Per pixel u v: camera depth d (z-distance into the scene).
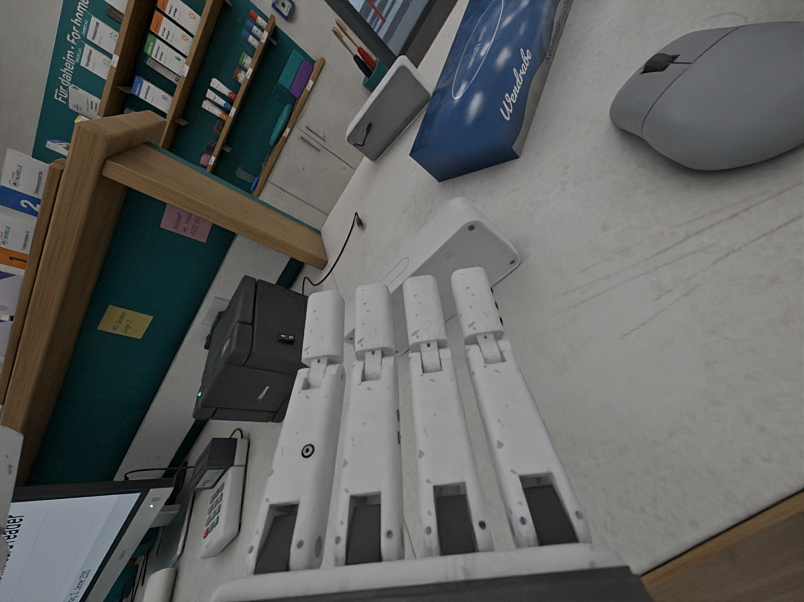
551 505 0.060
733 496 0.114
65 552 0.548
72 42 1.641
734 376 0.124
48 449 0.737
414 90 0.443
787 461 0.107
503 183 0.271
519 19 0.250
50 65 1.660
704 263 0.144
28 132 1.797
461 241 0.194
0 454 0.076
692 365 0.135
